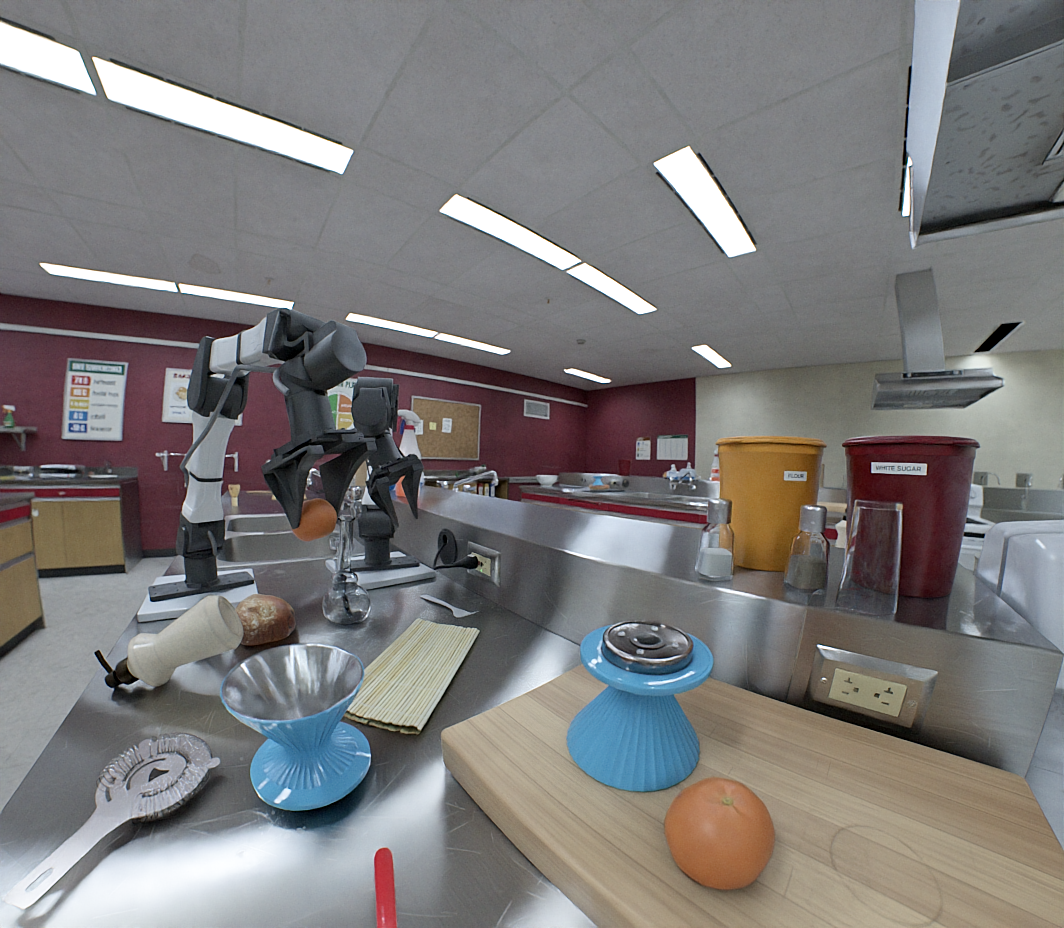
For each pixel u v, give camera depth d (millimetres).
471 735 264
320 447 358
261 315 3212
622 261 2442
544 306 3379
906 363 1904
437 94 1066
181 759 192
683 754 220
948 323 2295
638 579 448
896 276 1859
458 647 480
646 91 1025
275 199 1567
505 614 628
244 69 798
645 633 267
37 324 1920
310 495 2204
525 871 169
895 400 2019
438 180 1610
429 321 3783
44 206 1081
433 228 2068
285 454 361
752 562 428
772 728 251
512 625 584
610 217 1924
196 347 3020
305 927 114
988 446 2698
